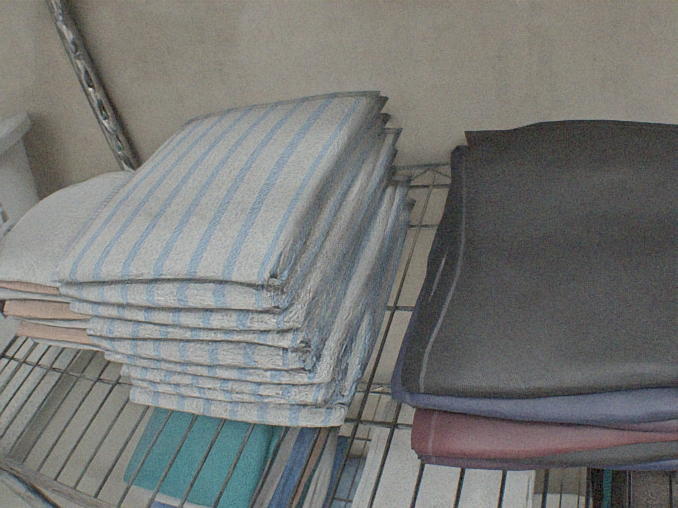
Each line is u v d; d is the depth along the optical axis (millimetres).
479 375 240
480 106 531
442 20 484
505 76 501
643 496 364
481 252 305
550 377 227
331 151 341
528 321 253
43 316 435
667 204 288
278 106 422
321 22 521
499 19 466
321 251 315
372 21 505
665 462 235
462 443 257
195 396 364
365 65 539
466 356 248
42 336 466
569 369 226
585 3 427
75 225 431
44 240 422
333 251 315
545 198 325
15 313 451
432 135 570
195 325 298
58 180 809
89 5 575
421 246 676
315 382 307
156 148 699
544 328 246
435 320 272
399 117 568
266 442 592
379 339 819
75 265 307
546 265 279
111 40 603
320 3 507
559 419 227
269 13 529
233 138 387
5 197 617
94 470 697
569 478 943
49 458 621
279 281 257
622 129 368
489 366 241
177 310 304
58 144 753
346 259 366
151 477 583
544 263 281
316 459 679
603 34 440
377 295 403
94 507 349
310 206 296
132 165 698
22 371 597
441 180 604
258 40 554
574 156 354
